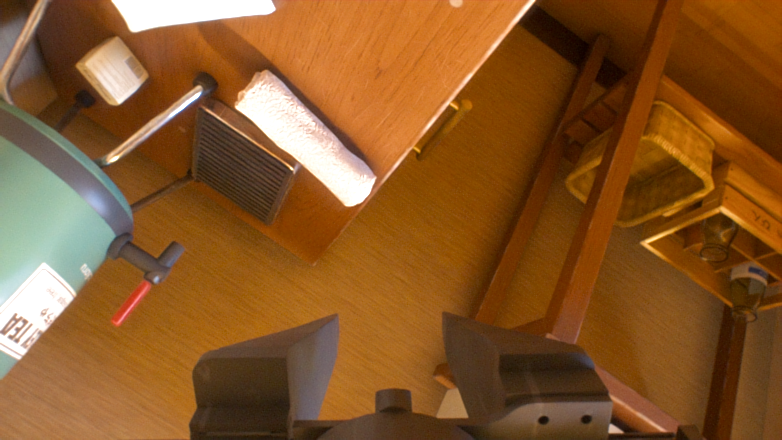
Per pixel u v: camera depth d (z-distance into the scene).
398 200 0.918
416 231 0.908
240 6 0.408
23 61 0.664
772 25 1.033
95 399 0.660
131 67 0.569
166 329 0.717
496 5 0.328
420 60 0.391
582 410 0.147
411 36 0.378
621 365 0.957
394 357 0.815
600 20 1.186
